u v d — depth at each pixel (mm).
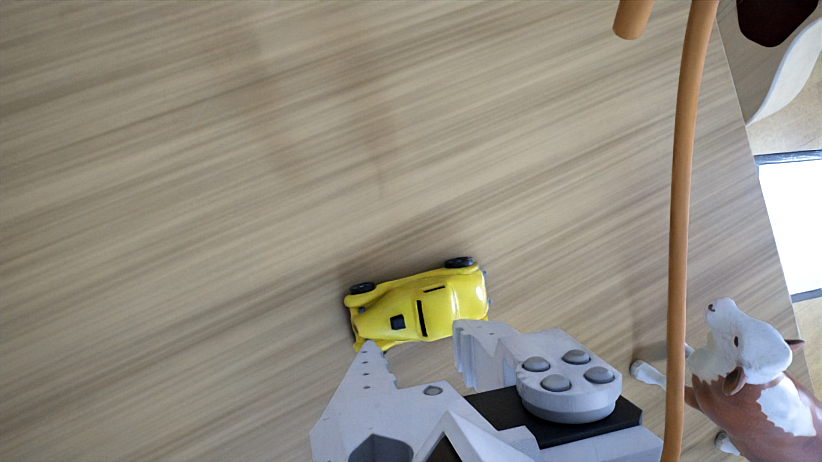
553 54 257
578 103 263
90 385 202
